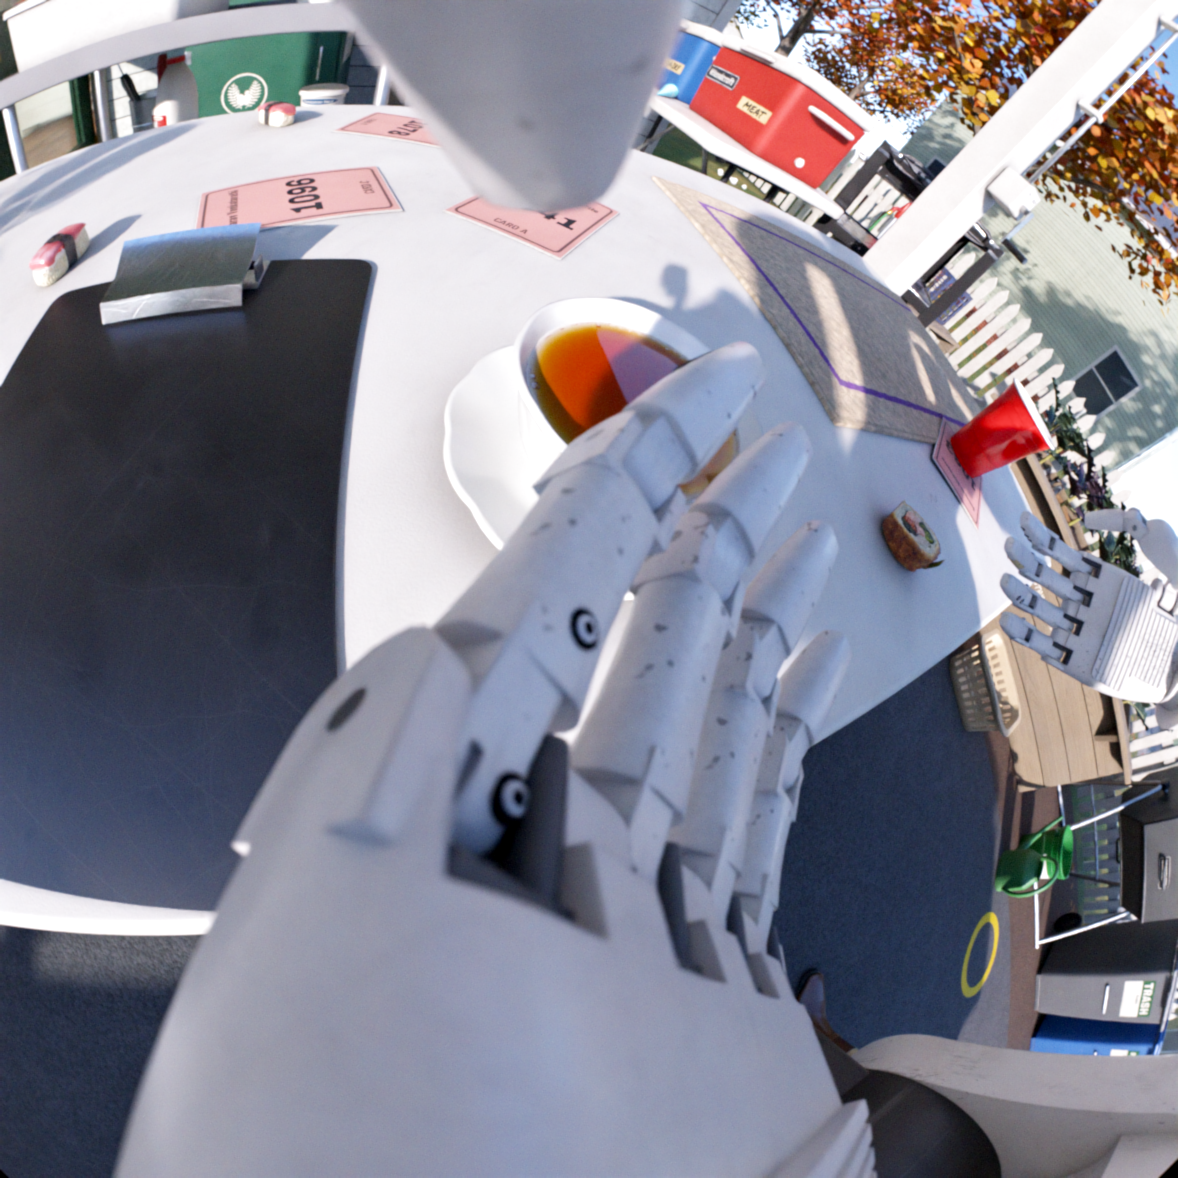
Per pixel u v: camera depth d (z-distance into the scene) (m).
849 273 0.589
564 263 0.280
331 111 0.303
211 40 0.222
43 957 0.271
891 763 1.204
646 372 0.178
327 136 0.274
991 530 0.417
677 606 0.058
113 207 0.163
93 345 0.133
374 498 0.170
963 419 0.527
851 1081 0.121
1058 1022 0.901
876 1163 0.061
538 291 0.256
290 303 0.186
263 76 0.741
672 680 0.050
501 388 0.198
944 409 0.492
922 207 0.840
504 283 0.249
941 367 0.600
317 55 0.763
